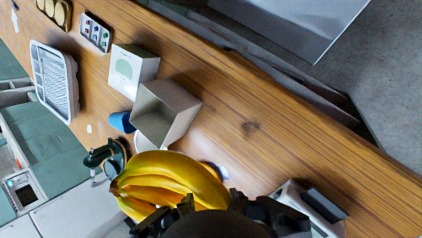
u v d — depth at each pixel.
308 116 0.317
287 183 0.354
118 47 0.475
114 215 2.241
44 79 0.856
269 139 0.371
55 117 3.083
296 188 0.343
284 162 0.365
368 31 0.806
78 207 2.153
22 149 2.464
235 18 0.457
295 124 0.334
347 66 0.891
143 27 0.488
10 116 2.777
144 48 0.507
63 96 0.802
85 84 0.757
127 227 2.768
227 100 0.405
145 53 0.479
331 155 0.310
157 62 0.483
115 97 0.652
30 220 1.880
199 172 0.237
